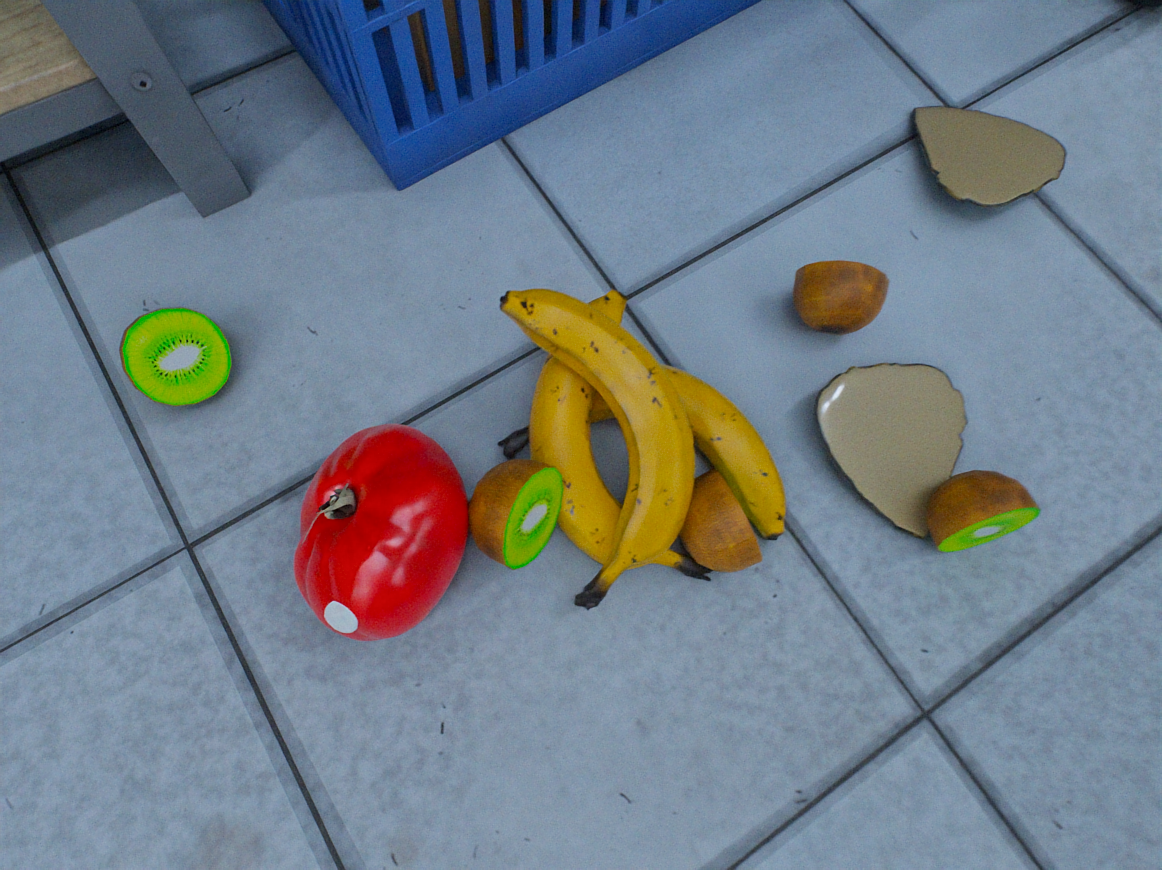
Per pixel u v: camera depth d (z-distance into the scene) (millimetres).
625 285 462
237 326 442
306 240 464
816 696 385
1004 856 364
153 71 373
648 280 464
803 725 380
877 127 513
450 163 486
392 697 377
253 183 477
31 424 417
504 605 394
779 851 360
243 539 400
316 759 366
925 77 529
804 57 531
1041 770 378
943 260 478
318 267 458
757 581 404
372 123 434
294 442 420
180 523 402
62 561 393
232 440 419
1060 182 503
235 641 382
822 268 415
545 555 404
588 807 363
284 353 438
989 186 473
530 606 395
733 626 395
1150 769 380
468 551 403
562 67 475
